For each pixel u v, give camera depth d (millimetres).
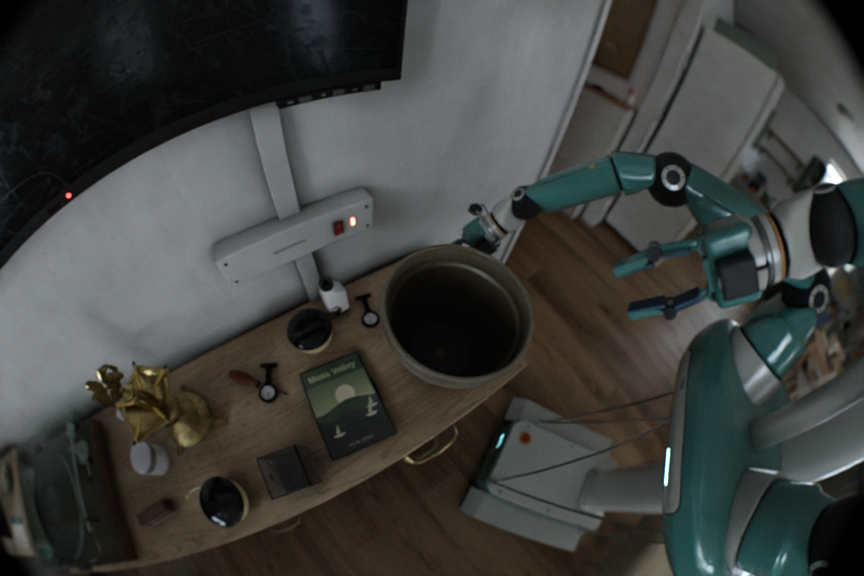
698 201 267
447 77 414
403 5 223
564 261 1704
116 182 205
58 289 190
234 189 351
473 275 522
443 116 483
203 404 421
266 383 493
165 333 423
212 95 192
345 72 264
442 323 623
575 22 410
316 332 526
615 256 1822
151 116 159
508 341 460
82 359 278
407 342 571
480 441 1028
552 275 1615
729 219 141
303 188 433
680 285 1759
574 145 1652
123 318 326
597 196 405
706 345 290
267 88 226
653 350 1356
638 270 219
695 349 310
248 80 206
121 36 77
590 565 632
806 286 137
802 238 75
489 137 601
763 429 158
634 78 1172
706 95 863
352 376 529
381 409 498
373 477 905
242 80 202
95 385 188
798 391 700
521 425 875
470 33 356
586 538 753
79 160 118
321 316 551
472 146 595
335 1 185
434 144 529
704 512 141
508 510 740
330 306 573
